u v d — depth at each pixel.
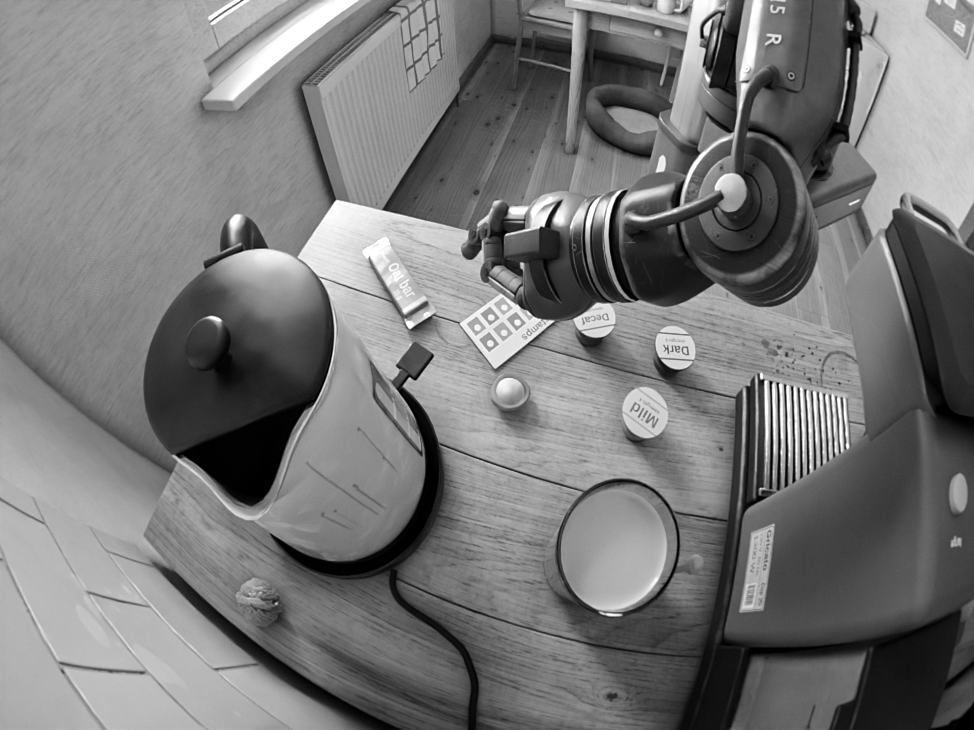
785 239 0.125
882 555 0.084
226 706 0.138
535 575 0.283
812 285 1.399
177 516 0.314
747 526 0.235
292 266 0.209
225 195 0.992
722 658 0.176
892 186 1.266
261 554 0.299
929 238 0.122
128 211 0.707
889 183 1.295
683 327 0.409
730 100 0.376
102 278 0.662
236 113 0.961
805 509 0.170
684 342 0.367
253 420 0.160
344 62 1.212
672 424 0.347
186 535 0.303
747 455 0.287
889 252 0.145
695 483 0.309
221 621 0.279
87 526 0.223
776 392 0.297
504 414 0.375
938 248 0.117
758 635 0.154
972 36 0.450
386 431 0.239
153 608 0.196
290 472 0.158
